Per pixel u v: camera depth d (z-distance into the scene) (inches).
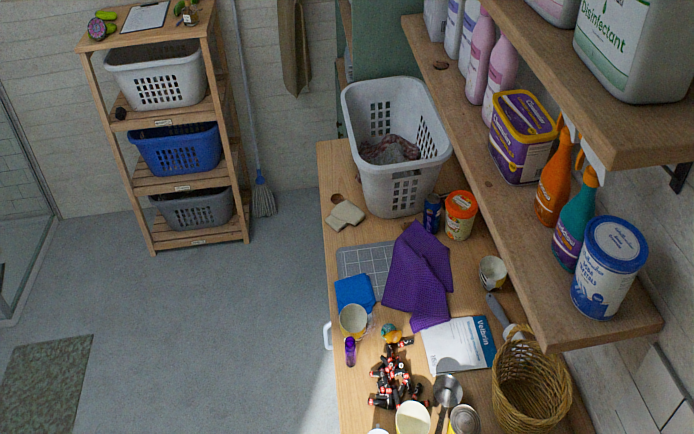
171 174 105.87
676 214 30.08
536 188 41.72
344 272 59.32
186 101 96.20
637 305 32.76
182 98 95.60
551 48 29.75
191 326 100.38
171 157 106.79
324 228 65.14
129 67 88.59
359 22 69.26
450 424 41.76
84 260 114.87
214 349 96.28
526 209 39.96
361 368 50.32
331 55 108.99
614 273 29.18
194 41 100.81
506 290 56.58
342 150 77.59
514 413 41.12
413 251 59.18
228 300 104.64
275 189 128.93
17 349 96.99
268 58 107.55
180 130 115.20
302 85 107.72
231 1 97.79
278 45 106.12
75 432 84.90
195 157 103.43
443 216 65.75
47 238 117.85
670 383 30.94
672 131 23.26
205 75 100.88
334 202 68.60
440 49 61.00
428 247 61.71
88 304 105.48
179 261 113.35
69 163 116.31
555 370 44.75
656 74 23.73
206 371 92.96
